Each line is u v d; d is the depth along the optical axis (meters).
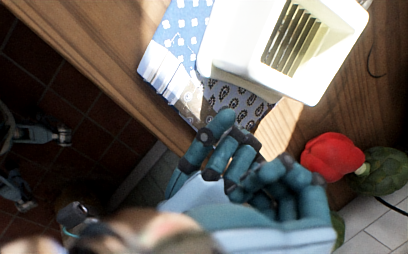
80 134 1.081
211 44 0.243
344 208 0.609
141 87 0.268
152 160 1.203
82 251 0.079
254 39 0.205
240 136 0.195
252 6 0.205
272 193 0.156
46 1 0.200
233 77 0.272
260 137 0.372
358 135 0.451
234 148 0.195
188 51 0.248
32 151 1.057
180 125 0.313
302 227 0.110
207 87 0.279
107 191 1.323
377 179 0.439
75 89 0.964
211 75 0.262
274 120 0.361
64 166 1.150
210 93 0.285
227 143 0.192
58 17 0.209
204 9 0.229
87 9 0.212
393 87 0.402
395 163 0.425
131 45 0.240
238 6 0.218
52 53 0.869
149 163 1.211
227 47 0.231
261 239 0.086
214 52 0.246
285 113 0.359
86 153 1.146
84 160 1.165
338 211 0.615
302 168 0.139
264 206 0.165
